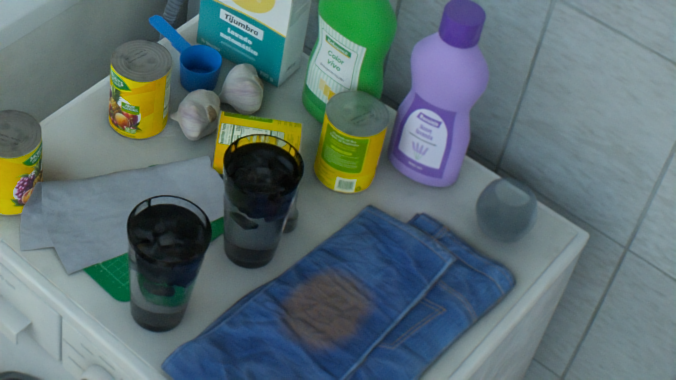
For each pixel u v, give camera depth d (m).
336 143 1.462
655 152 1.463
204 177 1.494
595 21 1.449
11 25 1.701
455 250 1.418
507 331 1.358
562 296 1.687
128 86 1.517
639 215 1.524
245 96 1.569
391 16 1.460
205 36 1.691
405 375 1.292
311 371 1.289
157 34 2.001
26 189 1.455
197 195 1.489
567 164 1.578
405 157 1.506
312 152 1.556
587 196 1.576
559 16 1.486
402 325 1.337
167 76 1.523
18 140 1.432
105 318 1.366
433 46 1.404
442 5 1.620
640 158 1.485
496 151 1.663
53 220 1.456
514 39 1.554
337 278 1.381
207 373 1.272
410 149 1.492
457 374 1.311
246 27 1.627
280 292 1.369
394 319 1.341
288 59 1.628
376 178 1.523
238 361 1.294
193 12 1.941
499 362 1.432
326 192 1.506
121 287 1.395
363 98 1.487
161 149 1.560
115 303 1.382
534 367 1.793
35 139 1.434
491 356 1.368
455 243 1.426
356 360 1.302
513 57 1.569
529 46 1.541
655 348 1.597
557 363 1.753
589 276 1.633
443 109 1.435
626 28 1.419
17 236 1.453
